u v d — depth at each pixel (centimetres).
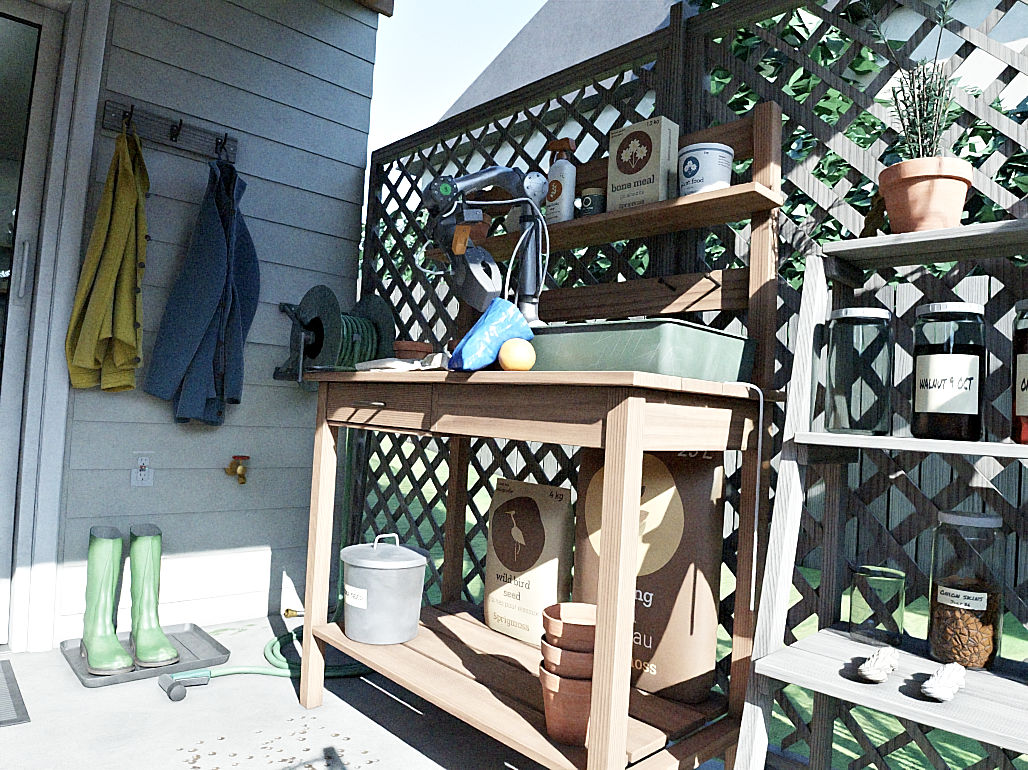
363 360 244.9
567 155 179.2
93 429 210.3
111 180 202.9
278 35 250.9
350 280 273.6
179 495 228.3
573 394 118.4
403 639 168.2
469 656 162.1
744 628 140.2
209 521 235.5
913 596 126.0
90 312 196.9
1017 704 90.5
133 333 202.8
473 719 129.7
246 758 148.8
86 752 144.7
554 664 121.0
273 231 251.0
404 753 156.5
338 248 269.6
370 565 164.2
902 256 120.2
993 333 119.1
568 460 189.6
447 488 228.0
